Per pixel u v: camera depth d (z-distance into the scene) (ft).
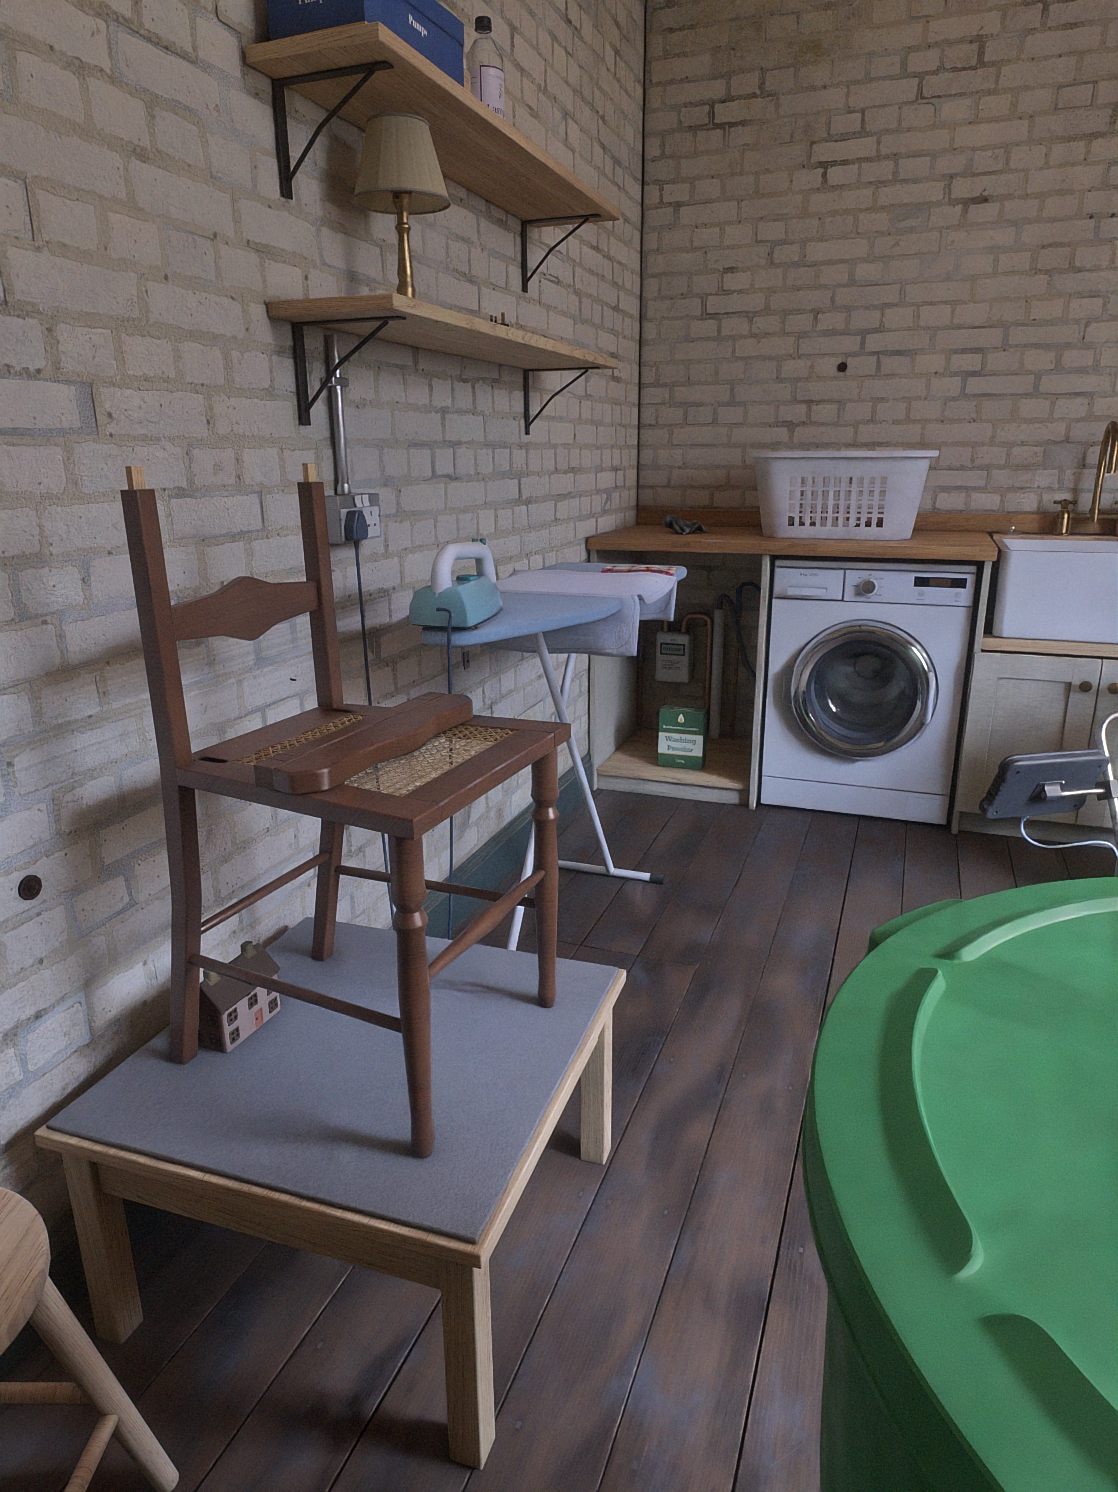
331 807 3.426
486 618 5.675
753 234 10.816
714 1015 6.782
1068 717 9.218
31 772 4.020
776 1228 4.913
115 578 4.352
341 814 3.410
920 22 9.737
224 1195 3.682
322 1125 3.947
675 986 7.151
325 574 4.553
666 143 10.866
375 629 6.503
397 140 5.256
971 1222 1.340
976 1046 1.738
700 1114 5.767
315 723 4.429
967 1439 1.048
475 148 6.136
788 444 11.311
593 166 9.538
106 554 4.294
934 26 9.700
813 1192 1.501
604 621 6.767
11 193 3.686
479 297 7.494
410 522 6.803
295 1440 3.872
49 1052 4.258
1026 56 9.509
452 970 5.128
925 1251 1.293
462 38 5.366
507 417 8.193
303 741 4.170
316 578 4.537
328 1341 4.304
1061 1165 1.447
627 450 11.528
